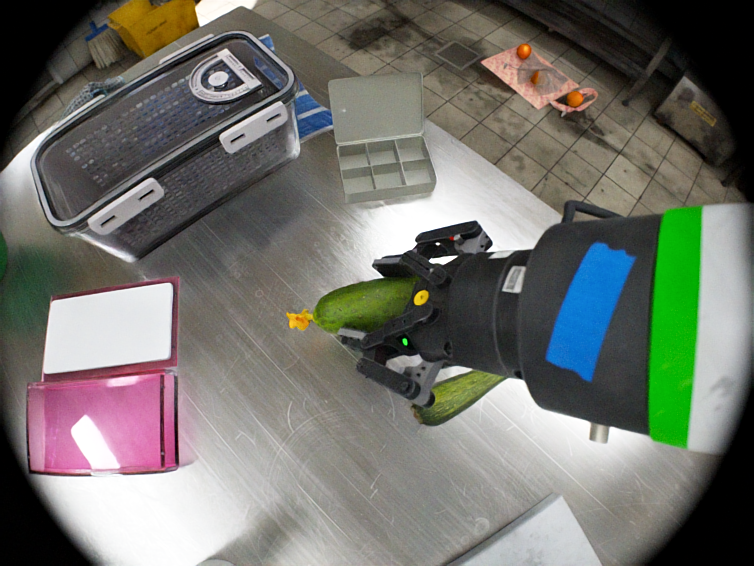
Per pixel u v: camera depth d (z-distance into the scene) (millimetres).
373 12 1919
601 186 1482
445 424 354
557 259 142
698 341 95
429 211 447
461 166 475
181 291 401
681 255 105
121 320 378
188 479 328
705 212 111
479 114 1616
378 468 338
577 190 1468
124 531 305
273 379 367
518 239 435
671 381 102
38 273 405
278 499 325
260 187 456
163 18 1577
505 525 319
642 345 110
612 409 126
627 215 1430
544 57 1810
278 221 438
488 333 172
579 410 140
